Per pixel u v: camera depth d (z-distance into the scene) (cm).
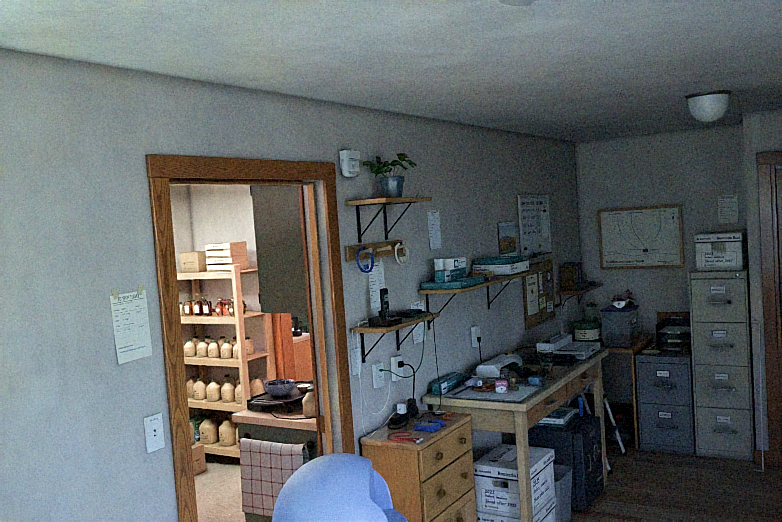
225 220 622.9
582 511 456.7
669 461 533.4
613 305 594.5
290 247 355.4
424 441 335.1
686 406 542.7
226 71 257.2
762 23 240.6
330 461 249.1
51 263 217.7
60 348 219.4
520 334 522.6
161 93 254.5
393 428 356.8
